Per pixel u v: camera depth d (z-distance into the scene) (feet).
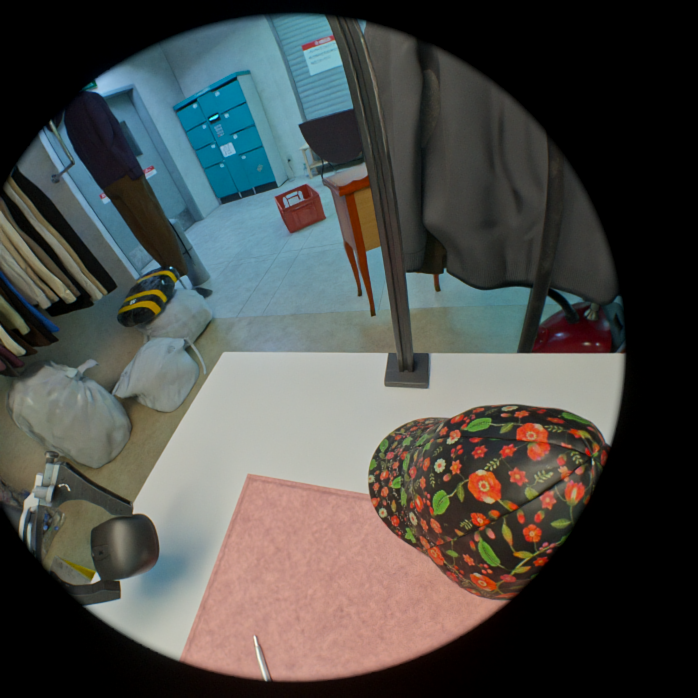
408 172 1.591
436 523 0.725
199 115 12.879
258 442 1.414
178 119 13.391
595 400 0.968
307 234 8.948
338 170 13.379
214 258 10.298
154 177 12.997
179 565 1.099
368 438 1.237
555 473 0.509
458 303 4.748
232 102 12.049
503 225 1.573
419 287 5.378
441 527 0.709
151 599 1.021
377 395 1.372
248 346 5.896
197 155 14.507
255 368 1.807
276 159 14.319
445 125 1.331
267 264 8.380
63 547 3.871
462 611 0.708
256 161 13.862
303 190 10.425
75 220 5.670
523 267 1.693
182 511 1.277
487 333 4.122
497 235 1.609
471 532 0.628
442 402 1.232
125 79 10.396
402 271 0.990
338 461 1.210
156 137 12.498
